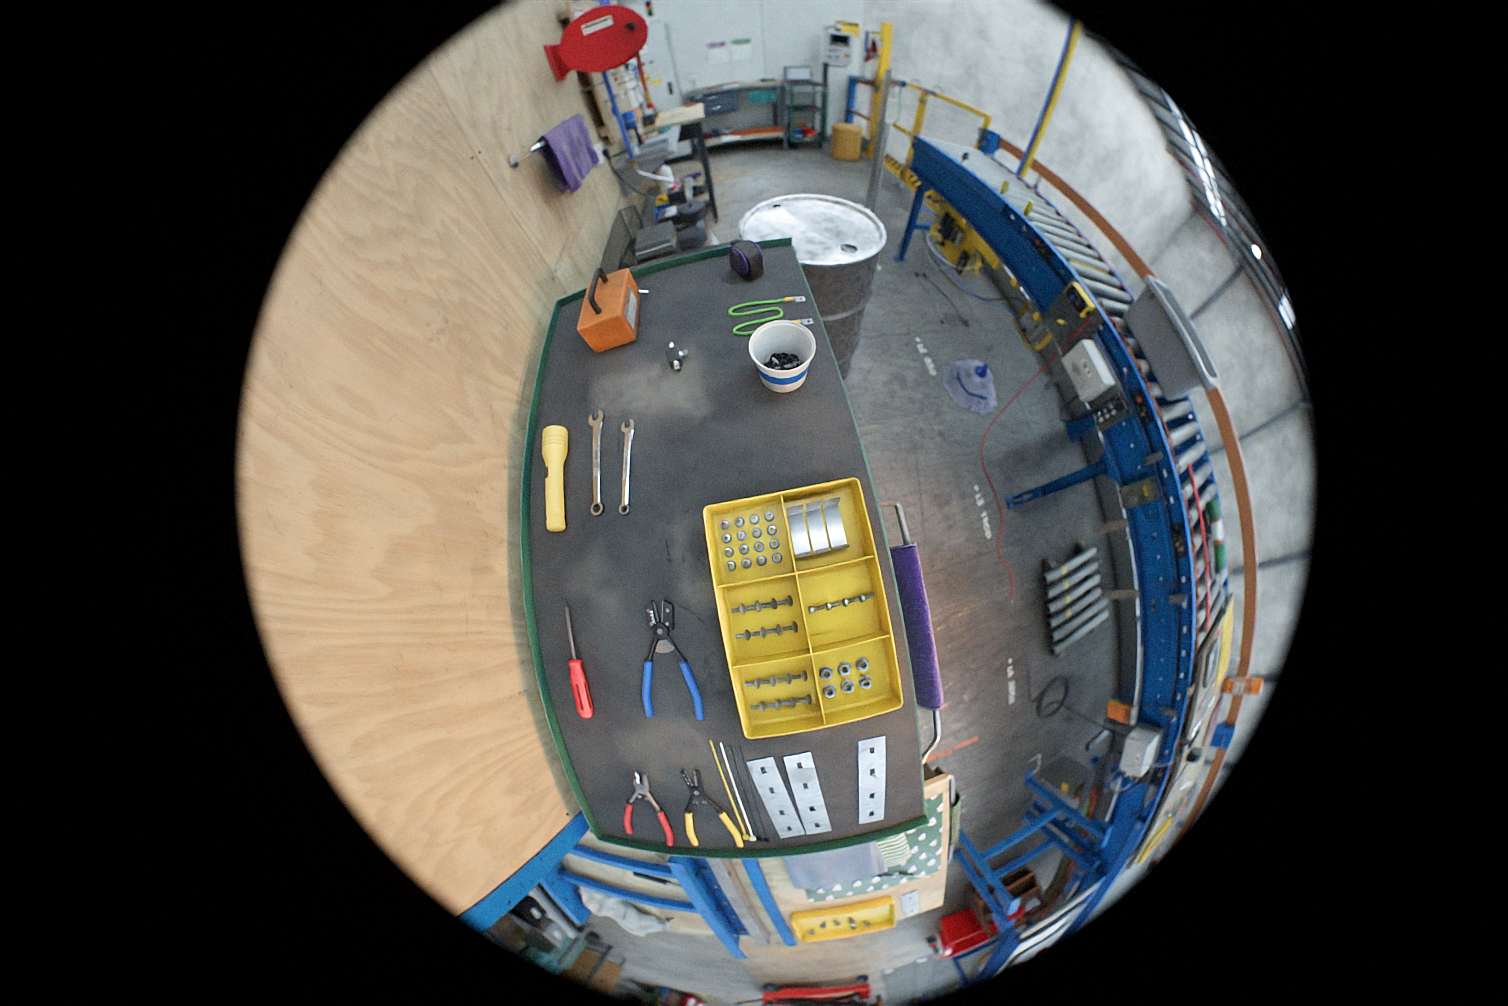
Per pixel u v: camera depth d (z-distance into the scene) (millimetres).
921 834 309
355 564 114
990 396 1362
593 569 394
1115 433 634
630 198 1114
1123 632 936
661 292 539
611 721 328
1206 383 272
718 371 474
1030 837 597
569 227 620
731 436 442
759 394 459
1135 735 316
